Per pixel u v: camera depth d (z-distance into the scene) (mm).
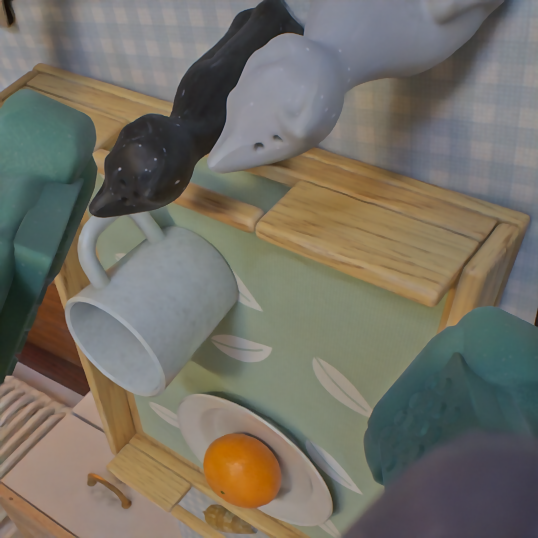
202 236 420
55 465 1490
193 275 407
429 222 287
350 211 298
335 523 561
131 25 356
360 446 460
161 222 438
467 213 285
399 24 214
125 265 413
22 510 1427
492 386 110
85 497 1411
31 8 396
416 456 111
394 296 348
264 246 388
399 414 123
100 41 378
